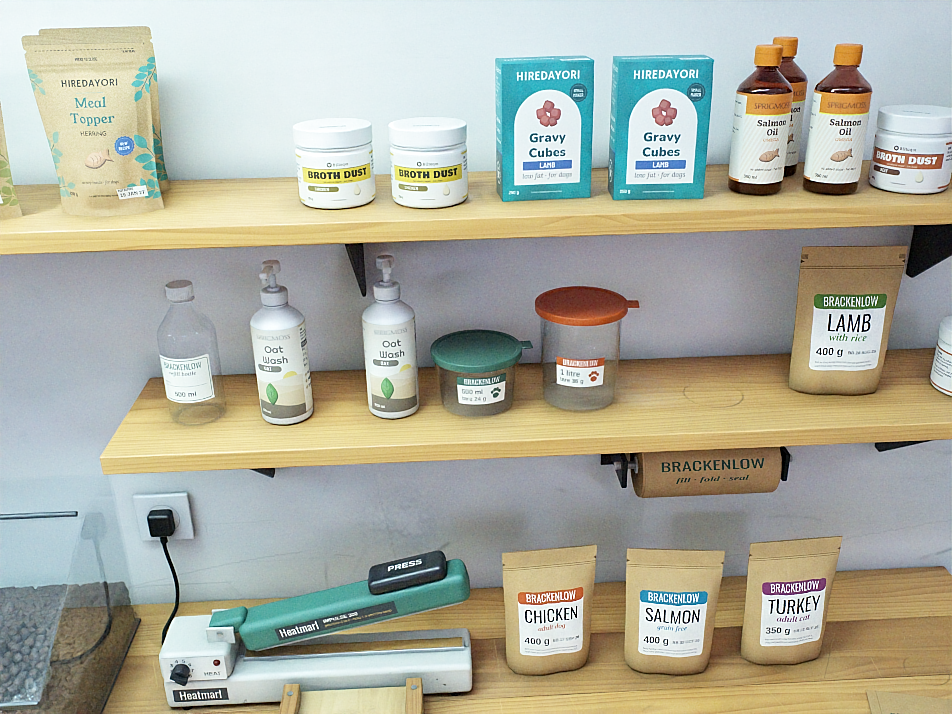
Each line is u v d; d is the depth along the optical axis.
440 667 1.298
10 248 1.032
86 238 1.032
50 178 1.235
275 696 1.300
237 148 1.232
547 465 1.457
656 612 1.311
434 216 1.054
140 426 1.217
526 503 1.484
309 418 1.229
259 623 1.274
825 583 1.329
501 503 1.482
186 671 1.260
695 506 1.503
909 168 1.090
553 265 1.322
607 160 1.265
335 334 1.348
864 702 1.298
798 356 1.255
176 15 1.161
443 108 1.225
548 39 1.196
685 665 1.336
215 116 1.214
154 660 1.399
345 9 1.169
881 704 1.292
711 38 1.206
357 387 1.312
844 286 1.213
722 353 1.393
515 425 1.202
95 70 1.036
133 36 1.025
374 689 1.291
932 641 1.407
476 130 1.239
